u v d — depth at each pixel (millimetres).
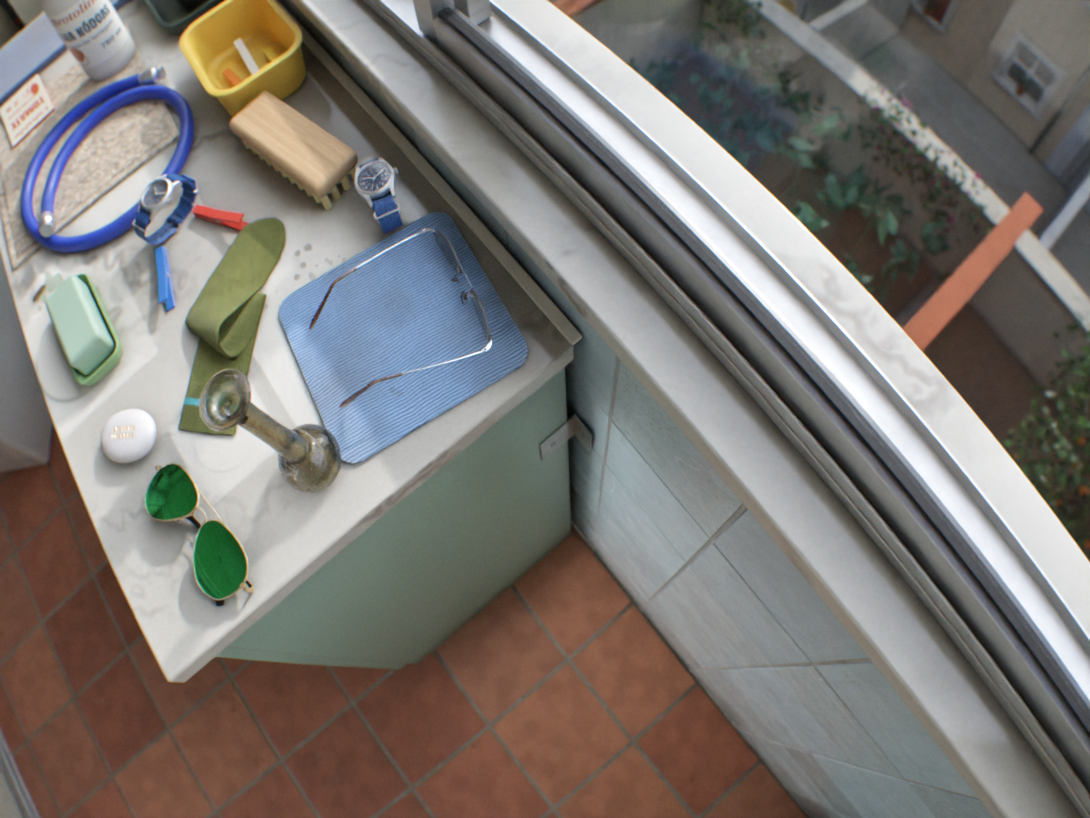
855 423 418
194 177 675
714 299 462
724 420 477
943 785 488
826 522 452
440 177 651
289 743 1289
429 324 603
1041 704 374
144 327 619
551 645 1343
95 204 674
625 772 1260
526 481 862
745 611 701
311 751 1283
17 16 1452
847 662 528
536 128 524
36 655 1341
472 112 569
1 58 776
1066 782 373
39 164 686
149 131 697
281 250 636
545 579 1384
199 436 582
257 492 564
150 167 685
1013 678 391
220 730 1296
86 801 1236
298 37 654
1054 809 377
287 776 1267
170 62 740
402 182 657
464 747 1285
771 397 460
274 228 643
